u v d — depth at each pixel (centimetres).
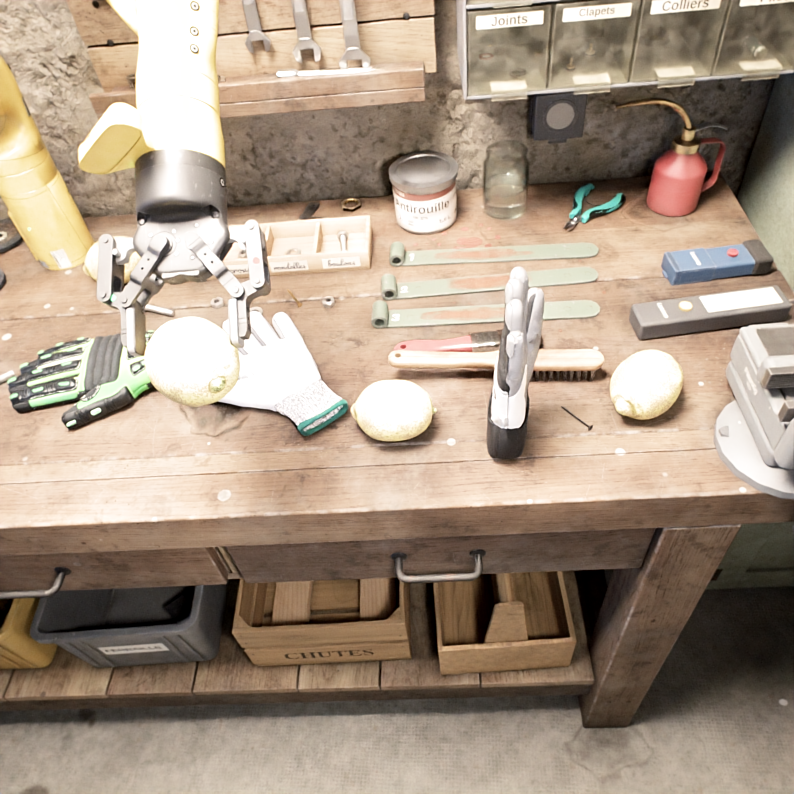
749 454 73.5
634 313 89.2
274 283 104.0
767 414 70.7
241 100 92.4
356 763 138.1
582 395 83.9
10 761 143.9
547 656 120.8
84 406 86.2
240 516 76.5
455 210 109.5
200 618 121.5
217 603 132.8
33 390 88.4
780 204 103.7
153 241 55.8
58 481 82.0
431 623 132.8
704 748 134.7
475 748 138.1
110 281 56.3
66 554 85.4
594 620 134.6
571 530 78.8
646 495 73.7
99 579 90.6
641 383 76.0
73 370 90.7
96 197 119.6
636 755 134.8
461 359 84.6
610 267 99.9
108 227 118.6
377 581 135.4
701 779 131.2
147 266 55.8
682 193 103.4
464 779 134.5
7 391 93.0
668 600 93.0
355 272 104.2
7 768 143.0
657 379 75.9
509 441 74.2
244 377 87.9
